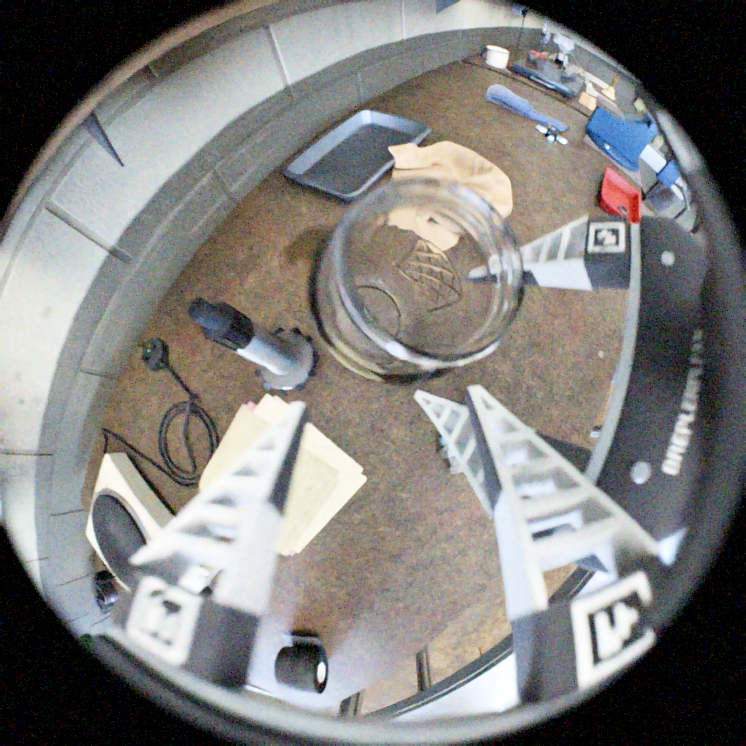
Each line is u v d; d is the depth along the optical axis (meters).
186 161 0.279
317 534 0.324
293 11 0.152
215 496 0.067
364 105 0.460
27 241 0.118
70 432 0.309
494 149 0.407
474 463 0.105
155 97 0.154
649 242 0.063
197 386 0.372
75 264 0.215
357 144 0.425
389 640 0.284
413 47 0.376
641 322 0.062
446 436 0.116
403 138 0.420
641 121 0.231
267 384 0.322
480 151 0.407
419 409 0.341
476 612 1.014
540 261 0.112
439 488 0.322
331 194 0.404
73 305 0.242
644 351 0.059
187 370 0.378
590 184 0.381
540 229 0.369
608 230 0.082
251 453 0.079
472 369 0.343
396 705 0.268
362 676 0.270
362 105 0.460
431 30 0.337
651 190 1.110
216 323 0.178
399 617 0.292
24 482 0.193
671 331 0.052
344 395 0.351
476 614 1.011
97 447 0.375
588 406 0.319
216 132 0.282
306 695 0.261
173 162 0.262
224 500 0.070
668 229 0.055
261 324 0.378
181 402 0.363
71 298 0.233
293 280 0.385
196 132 0.254
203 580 0.273
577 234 0.103
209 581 0.299
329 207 0.403
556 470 0.057
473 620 1.005
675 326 0.050
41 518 0.233
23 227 0.101
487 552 0.300
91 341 0.304
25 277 0.139
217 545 0.051
